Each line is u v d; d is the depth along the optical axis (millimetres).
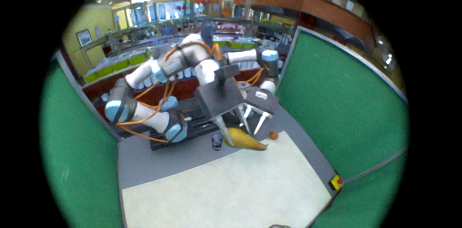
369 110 343
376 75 261
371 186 266
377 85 272
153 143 601
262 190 527
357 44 2230
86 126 341
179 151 629
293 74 749
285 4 1617
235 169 591
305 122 784
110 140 535
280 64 2445
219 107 282
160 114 406
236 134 319
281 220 430
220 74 226
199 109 2087
